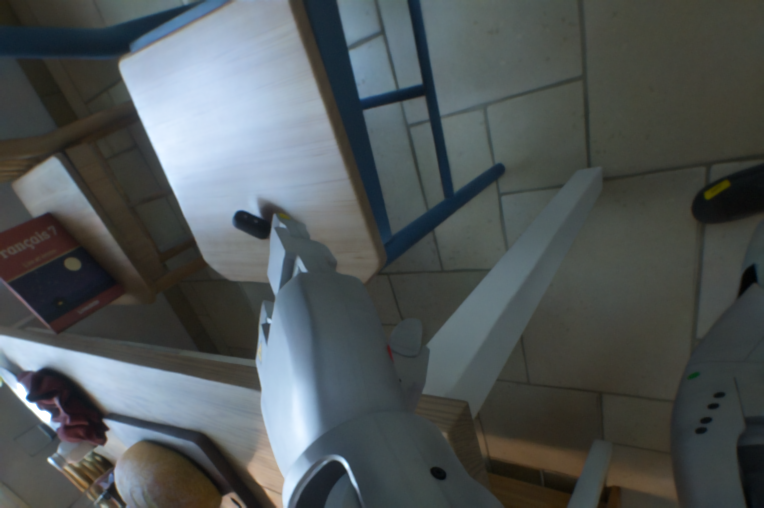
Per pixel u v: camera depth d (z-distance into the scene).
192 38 0.560
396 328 0.231
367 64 0.922
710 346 0.436
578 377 1.107
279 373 0.179
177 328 2.000
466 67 0.825
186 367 0.494
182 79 0.611
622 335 0.977
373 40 0.887
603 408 1.123
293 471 0.138
